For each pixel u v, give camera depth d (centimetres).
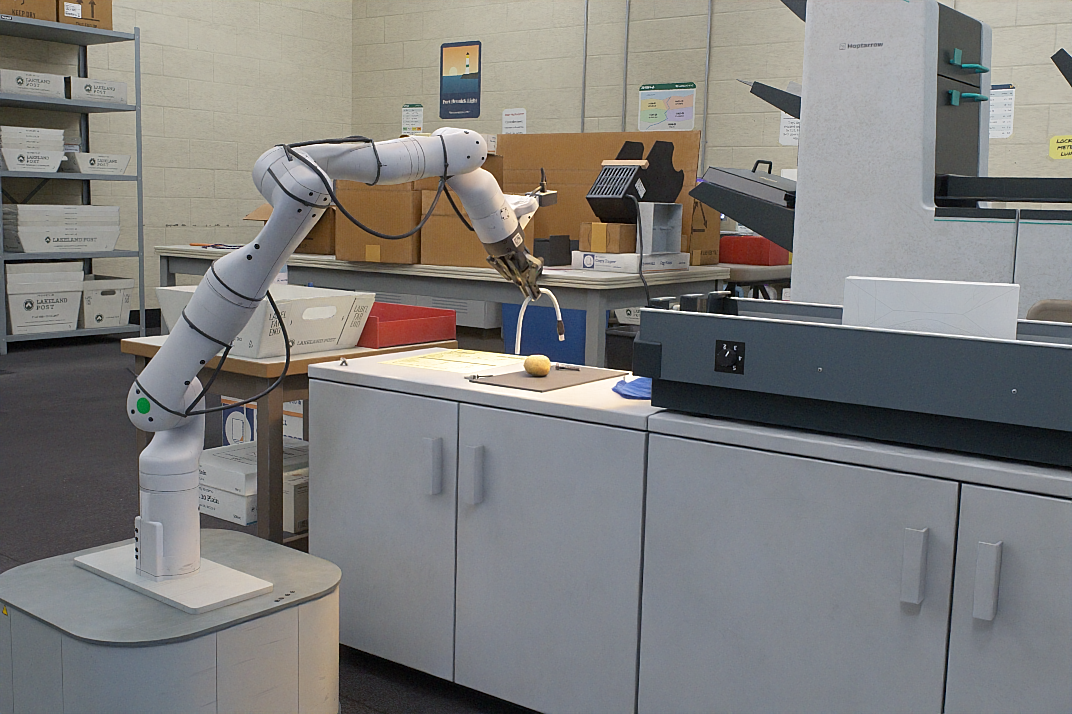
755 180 289.2
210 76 793.8
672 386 176.4
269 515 226.4
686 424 171.8
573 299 294.0
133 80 747.1
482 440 195.6
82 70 716.6
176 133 776.9
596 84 756.5
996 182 255.4
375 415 210.0
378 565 213.1
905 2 251.9
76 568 188.2
